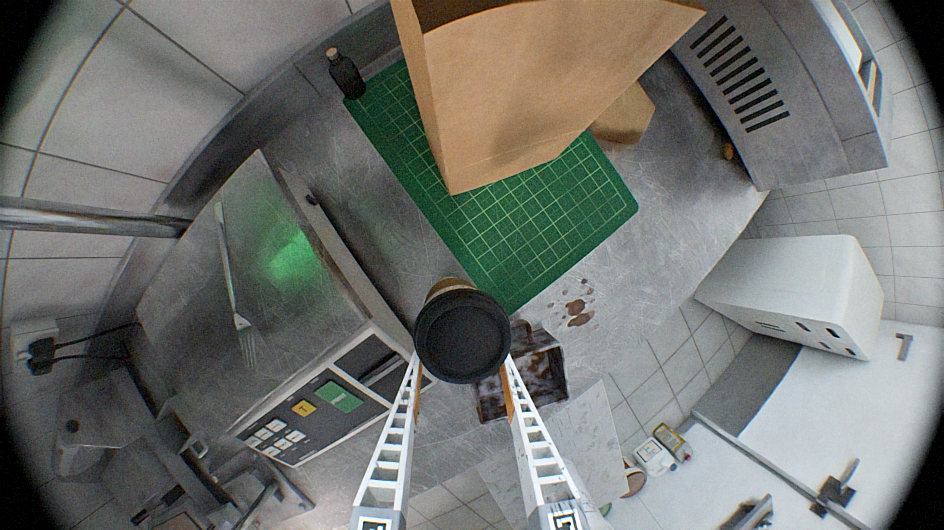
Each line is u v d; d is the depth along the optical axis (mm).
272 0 190
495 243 391
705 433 1189
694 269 409
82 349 264
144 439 310
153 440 326
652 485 1159
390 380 323
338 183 383
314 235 269
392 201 387
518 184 390
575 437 550
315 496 393
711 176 407
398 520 79
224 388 253
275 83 285
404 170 383
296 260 254
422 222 389
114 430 251
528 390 377
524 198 391
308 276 255
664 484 1109
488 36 104
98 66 90
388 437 119
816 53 152
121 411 289
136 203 243
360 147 383
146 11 96
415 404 139
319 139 379
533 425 134
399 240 389
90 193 162
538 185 391
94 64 85
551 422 546
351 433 344
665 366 1353
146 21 103
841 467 387
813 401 708
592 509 384
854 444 394
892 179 385
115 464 254
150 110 177
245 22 191
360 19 283
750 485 728
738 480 800
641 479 1175
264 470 376
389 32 338
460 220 388
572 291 400
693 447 1175
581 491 437
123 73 119
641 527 966
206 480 382
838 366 684
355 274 333
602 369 406
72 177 127
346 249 359
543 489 100
